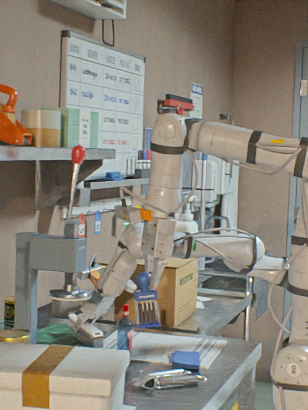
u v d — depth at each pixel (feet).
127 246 6.720
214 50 14.243
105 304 7.063
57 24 8.241
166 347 7.087
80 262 6.088
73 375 4.293
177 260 8.840
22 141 6.339
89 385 4.253
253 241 7.001
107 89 9.471
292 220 15.375
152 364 6.568
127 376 6.202
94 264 7.140
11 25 7.344
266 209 15.560
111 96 9.596
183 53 12.476
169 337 7.463
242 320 15.846
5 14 7.230
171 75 11.960
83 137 7.407
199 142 5.212
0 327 7.213
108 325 7.934
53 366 4.440
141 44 10.653
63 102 8.382
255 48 15.466
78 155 6.176
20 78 7.561
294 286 5.177
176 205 5.323
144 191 11.000
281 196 15.444
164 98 11.705
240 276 10.323
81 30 8.811
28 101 7.737
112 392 4.405
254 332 15.775
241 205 15.729
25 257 6.193
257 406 14.252
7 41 7.291
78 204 8.081
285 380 5.149
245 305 9.782
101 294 6.940
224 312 9.225
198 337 7.559
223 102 15.077
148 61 10.954
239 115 15.647
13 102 6.404
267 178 15.520
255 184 15.609
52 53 8.169
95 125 7.712
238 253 6.936
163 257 5.324
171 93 12.009
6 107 6.356
